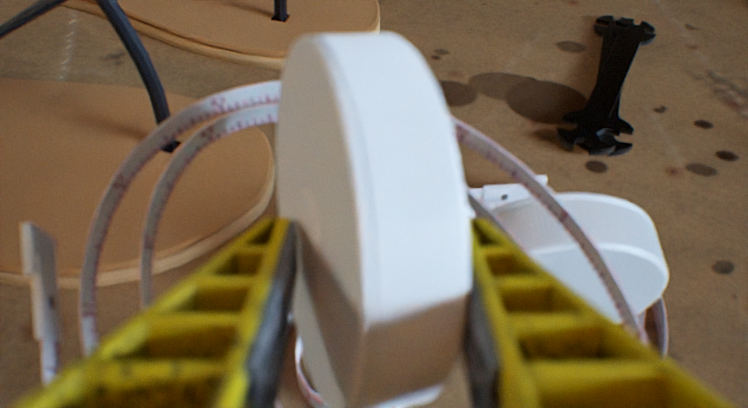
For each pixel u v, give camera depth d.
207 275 0.095
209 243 0.228
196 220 0.228
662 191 0.253
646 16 0.340
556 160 0.264
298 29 0.311
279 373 0.095
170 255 0.221
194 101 0.273
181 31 0.309
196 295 0.093
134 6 0.323
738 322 0.213
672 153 0.268
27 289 0.218
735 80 0.303
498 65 0.309
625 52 0.308
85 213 0.230
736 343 0.208
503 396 0.075
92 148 0.252
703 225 0.242
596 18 0.338
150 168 0.245
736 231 0.240
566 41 0.323
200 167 0.246
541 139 0.273
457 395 0.194
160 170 0.245
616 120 0.278
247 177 0.243
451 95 0.291
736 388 0.197
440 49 0.317
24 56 0.308
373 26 0.315
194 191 0.238
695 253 0.232
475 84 0.298
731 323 0.213
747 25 0.336
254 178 0.243
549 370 0.073
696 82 0.302
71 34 0.321
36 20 0.329
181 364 0.074
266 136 0.272
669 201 0.250
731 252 0.233
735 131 0.278
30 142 0.254
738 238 0.238
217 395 0.068
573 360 0.085
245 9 0.323
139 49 0.228
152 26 0.315
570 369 0.073
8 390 0.193
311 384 0.196
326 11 0.323
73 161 0.247
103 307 0.213
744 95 0.296
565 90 0.294
